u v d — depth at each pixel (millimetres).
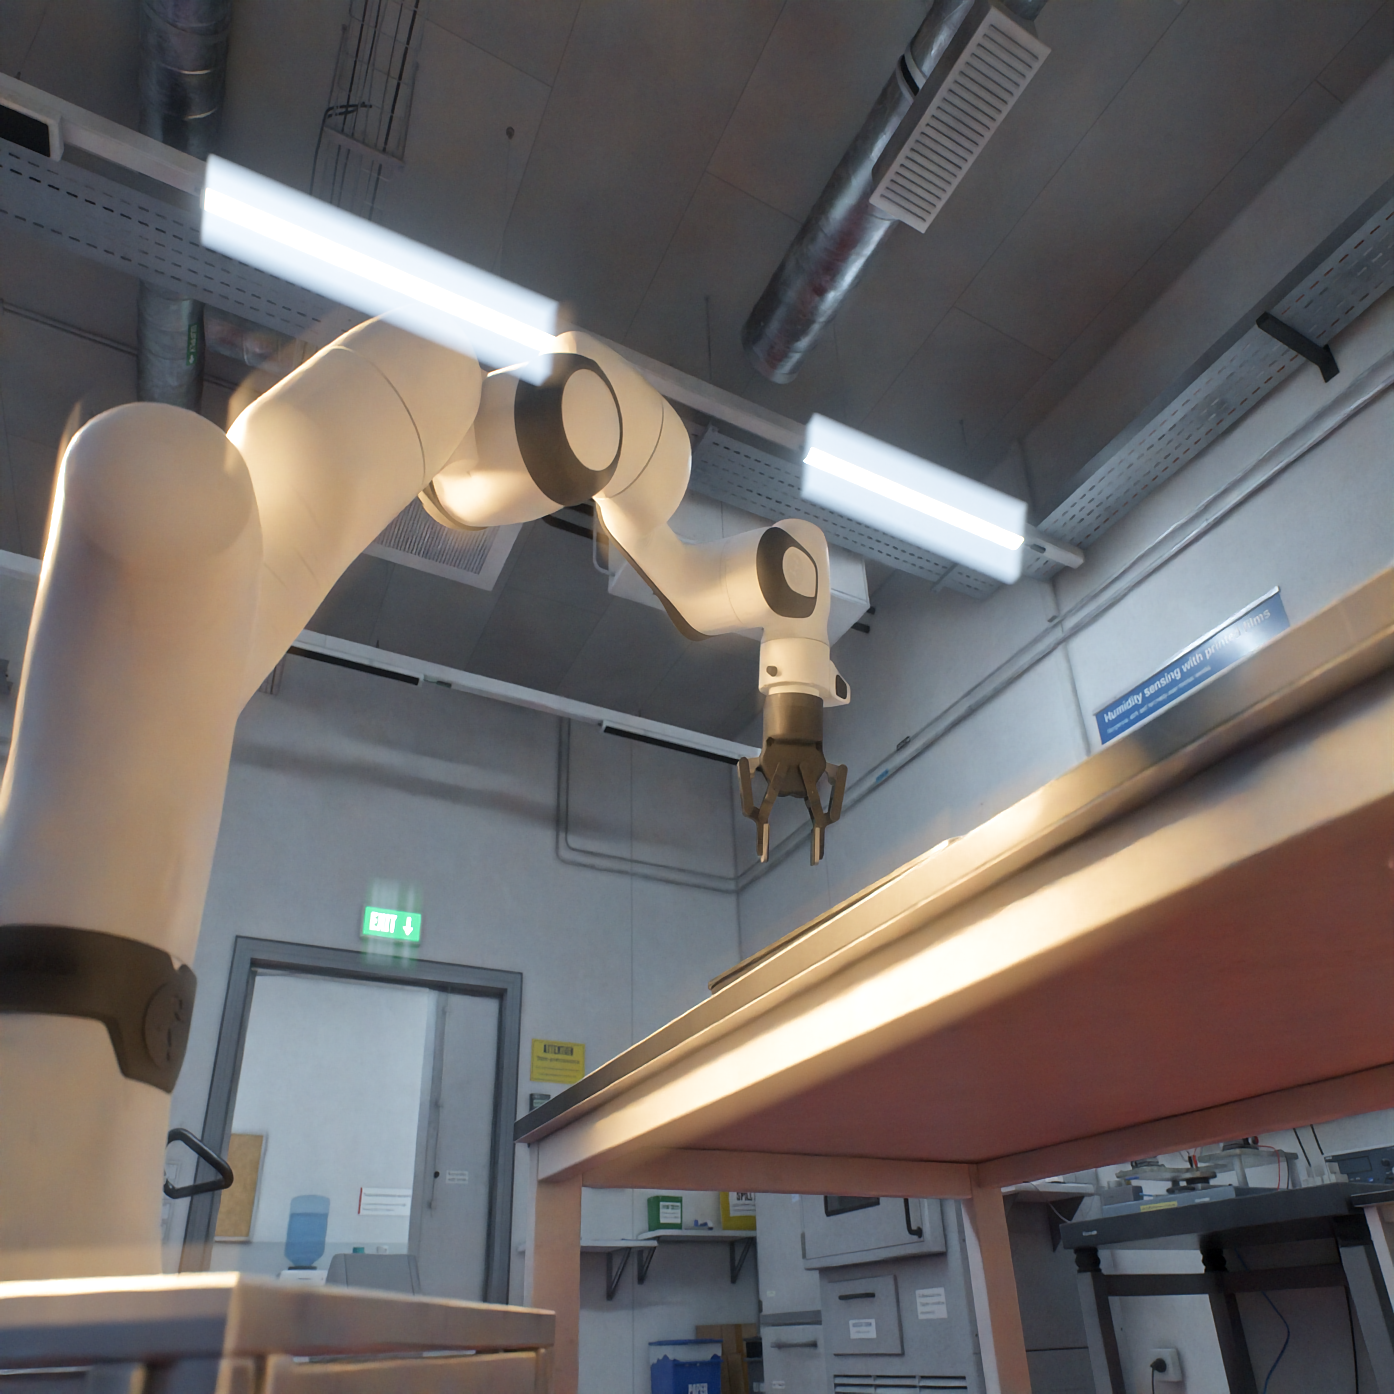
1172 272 4039
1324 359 3368
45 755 494
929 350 4318
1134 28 3274
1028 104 3465
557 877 5997
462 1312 422
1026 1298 3253
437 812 5784
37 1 3099
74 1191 426
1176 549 3793
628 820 6404
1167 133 3566
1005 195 3740
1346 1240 2259
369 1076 7327
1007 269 4001
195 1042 4725
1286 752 400
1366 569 3150
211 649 532
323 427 640
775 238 3853
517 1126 1149
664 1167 1199
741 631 4624
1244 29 3288
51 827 480
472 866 5758
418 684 4704
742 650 6145
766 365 3696
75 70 3267
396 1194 7103
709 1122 1093
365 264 2889
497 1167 5181
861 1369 3536
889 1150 1304
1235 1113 1089
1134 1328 3442
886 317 4170
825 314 3518
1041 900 506
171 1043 487
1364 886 561
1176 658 3734
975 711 4734
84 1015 452
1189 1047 874
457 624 5825
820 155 3589
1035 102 3460
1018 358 4370
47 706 501
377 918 5329
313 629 5816
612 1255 5275
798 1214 4275
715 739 5418
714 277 3985
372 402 667
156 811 506
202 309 3711
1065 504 3967
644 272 3956
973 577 4591
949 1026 786
